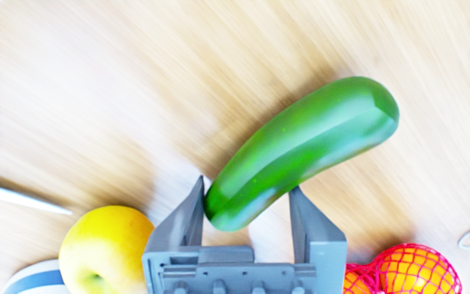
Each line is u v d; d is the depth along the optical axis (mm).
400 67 260
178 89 247
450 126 303
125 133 263
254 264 204
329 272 226
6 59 219
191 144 277
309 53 244
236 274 205
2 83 228
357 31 239
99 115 251
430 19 241
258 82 252
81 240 259
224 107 261
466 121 302
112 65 230
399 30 242
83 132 258
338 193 336
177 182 300
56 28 212
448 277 357
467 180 350
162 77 240
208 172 298
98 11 209
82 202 299
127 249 258
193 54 233
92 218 273
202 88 249
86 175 282
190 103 255
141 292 267
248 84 252
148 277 224
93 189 292
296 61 246
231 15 221
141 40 223
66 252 262
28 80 229
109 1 207
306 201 253
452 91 280
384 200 351
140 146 272
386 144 306
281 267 202
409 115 289
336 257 221
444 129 304
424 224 385
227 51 235
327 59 248
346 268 408
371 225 373
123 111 252
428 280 347
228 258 211
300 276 205
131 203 307
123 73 235
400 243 402
